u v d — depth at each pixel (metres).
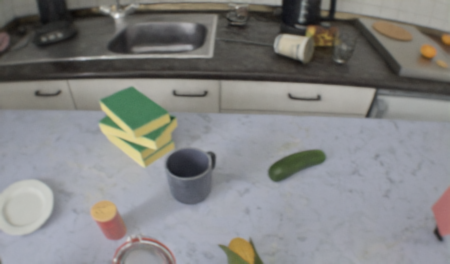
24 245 0.504
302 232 0.573
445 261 0.491
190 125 0.811
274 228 0.581
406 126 0.835
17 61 0.989
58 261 0.490
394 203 0.622
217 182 0.668
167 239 0.554
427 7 1.271
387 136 0.798
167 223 0.582
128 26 1.222
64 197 0.611
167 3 1.332
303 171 0.698
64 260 0.494
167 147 0.721
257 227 0.582
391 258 0.515
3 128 0.776
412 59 0.990
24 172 0.655
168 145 0.720
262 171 0.696
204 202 0.626
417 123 0.848
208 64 0.956
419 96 1.001
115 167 0.689
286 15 1.133
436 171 0.694
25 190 0.601
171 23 1.250
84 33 1.175
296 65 0.972
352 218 0.596
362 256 0.524
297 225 0.586
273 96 0.999
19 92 0.987
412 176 0.683
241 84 0.969
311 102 1.012
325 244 0.550
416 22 1.340
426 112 1.050
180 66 0.943
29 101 1.018
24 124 0.793
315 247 0.546
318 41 1.081
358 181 0.674
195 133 0.787
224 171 0.693
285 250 0.542
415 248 0.527
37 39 1.083
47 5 1.118
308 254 0.534
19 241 0.509
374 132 0.810
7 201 0.569
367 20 1.275
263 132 0.797
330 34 1.077
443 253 0.507
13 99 1.010
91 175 0.666
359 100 1.000
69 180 0.649
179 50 1.319
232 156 0.730
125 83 0.969
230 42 1.086
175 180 0.553
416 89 0.938
